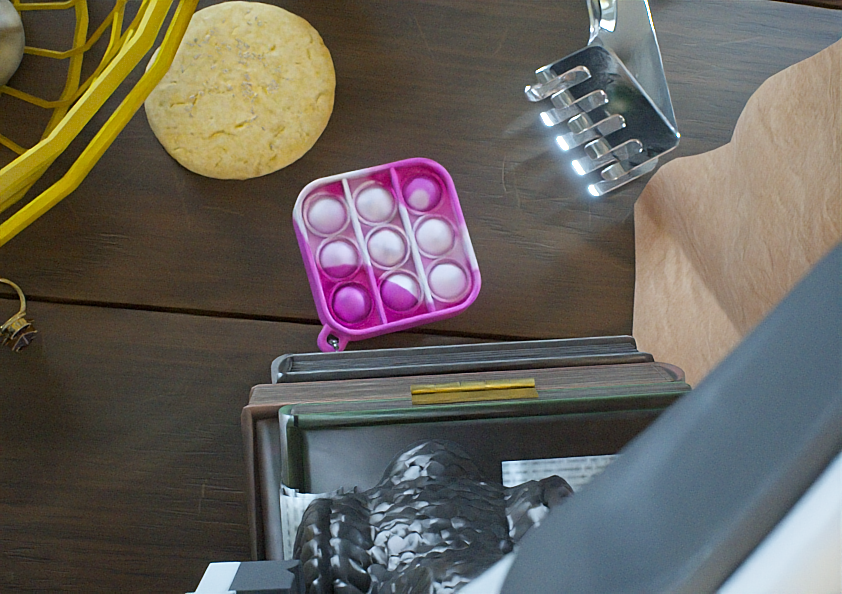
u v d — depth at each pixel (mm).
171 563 555
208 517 561
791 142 468
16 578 543
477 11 624
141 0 598
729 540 62
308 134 592
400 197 588
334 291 581
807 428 64
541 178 613
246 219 587
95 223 576
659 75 602
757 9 648
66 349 564
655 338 588
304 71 595
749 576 60
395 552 248
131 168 583
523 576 77
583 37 630
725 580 62
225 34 592
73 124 408
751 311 510
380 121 606
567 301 604
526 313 600
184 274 578
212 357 574
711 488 72
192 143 581
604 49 600
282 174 594
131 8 597
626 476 81
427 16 619
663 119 597
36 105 582
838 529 59
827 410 64
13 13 548
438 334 599
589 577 72
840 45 435
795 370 74
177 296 576
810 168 454
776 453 67
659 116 597
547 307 602
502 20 625
